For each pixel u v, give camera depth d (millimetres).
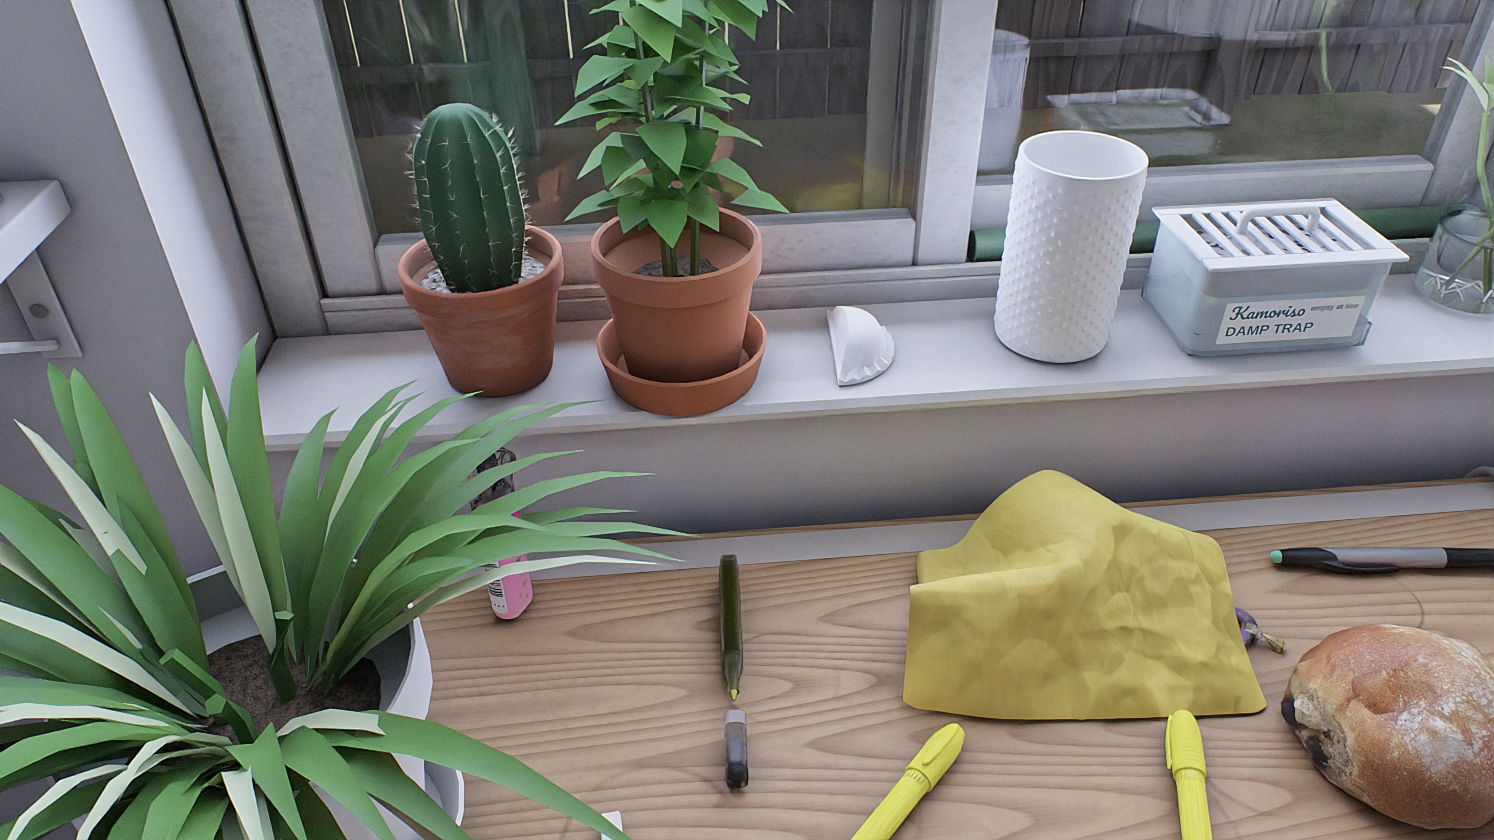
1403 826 483
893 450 655
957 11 598
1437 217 716
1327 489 676
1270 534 642
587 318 683
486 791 503
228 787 306
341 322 667
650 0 469
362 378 627
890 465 662
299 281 648
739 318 583
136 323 555
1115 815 489
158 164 532
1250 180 717
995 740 523
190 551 649
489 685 554
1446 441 696
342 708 422
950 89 625
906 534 643
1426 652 485
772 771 510
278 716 419
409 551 372
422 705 411
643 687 552
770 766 512
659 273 600
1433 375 633
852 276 683
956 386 615
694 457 643
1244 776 505
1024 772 508
